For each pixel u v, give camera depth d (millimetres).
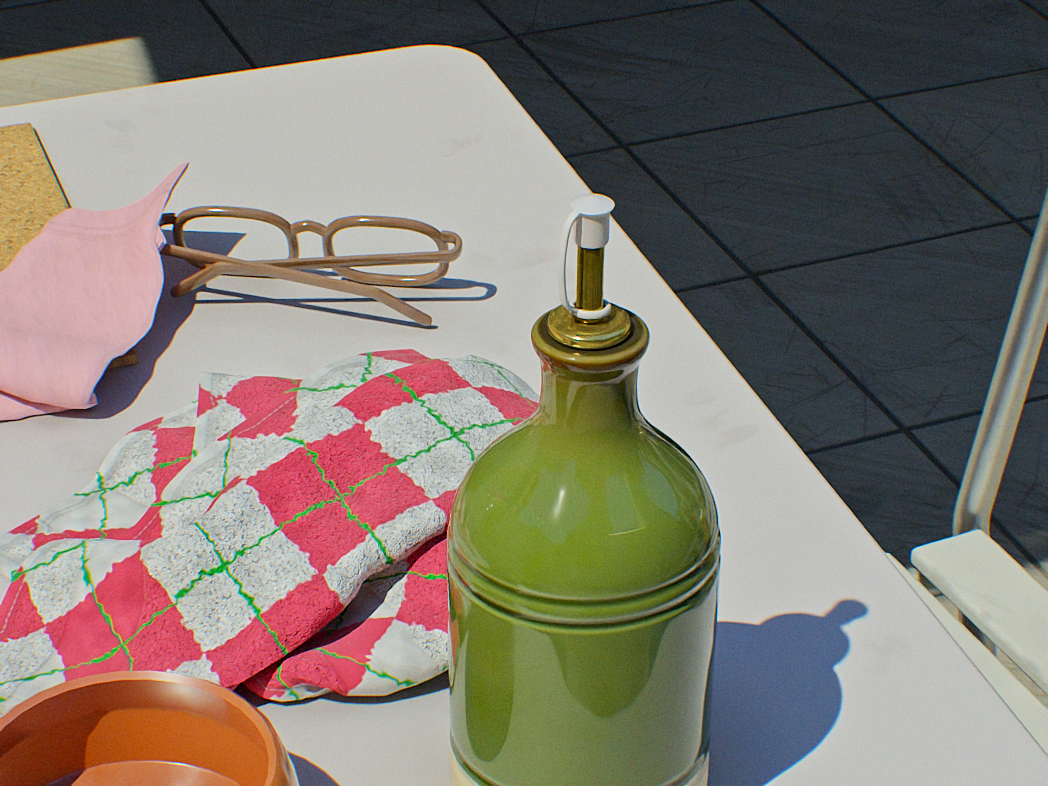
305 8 3259
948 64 3140
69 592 976
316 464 979
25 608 981
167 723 902
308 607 944
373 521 962
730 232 2792
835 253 2756
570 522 820
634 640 831
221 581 952
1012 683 1471
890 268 2731
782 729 940
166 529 1013
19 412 1103
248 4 3268
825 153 2946
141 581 959
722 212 2829
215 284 1199
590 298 811
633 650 833
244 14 3243
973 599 1541
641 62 3137
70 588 976
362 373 1051
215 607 951
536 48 3167
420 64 1392
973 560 1573
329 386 1044
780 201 2851
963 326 2636
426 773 919
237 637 945
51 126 1330
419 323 1165
